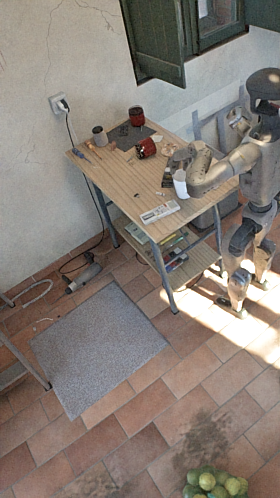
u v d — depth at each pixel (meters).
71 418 1.743
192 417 1.637
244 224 1.396
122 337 1.977
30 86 1.585
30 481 1.588
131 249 2.380
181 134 2.316
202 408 1.654
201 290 2.070
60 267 2.404
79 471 1.579
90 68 1.694
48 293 2.282
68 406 1.785
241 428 1.563
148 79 1.946
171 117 2.177
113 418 1.706
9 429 1.766
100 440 1.651
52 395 1.841
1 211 1.896
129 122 1.906
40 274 2.342
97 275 2.298
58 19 1.473
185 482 1.472
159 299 2.089
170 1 1.355
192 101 2.195
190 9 1.798
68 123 1.809
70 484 1.550
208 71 2.120
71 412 1.762
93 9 1.528
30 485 1.576
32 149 1.783
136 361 1.871
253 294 1.984
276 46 2.316
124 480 1.521
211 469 1.404
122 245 2.419
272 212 1.375
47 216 2.096
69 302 2.205
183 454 1.543
